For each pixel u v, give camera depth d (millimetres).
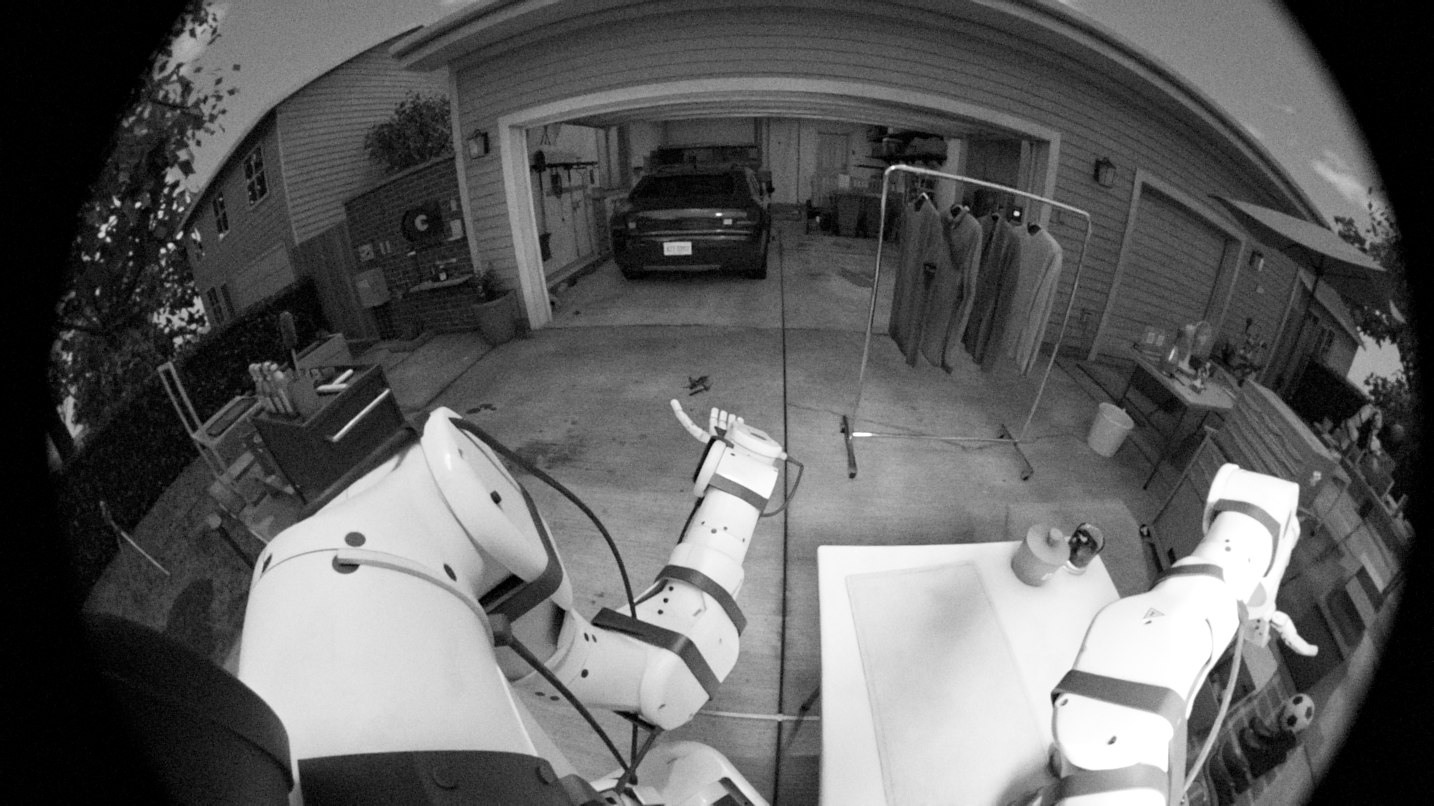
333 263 3518
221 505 1450
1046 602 626
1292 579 760
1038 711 447
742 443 589
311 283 3589
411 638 75
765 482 518
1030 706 457
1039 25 1426
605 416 2512
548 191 4279
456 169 2880
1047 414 2501
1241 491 167
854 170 9101
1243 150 1157
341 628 60
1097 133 2070
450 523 145
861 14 1970
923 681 540
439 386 2921
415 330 3701
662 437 2330
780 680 1193
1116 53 1302
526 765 67
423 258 3443
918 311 1510
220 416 1406
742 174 4318
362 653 59
